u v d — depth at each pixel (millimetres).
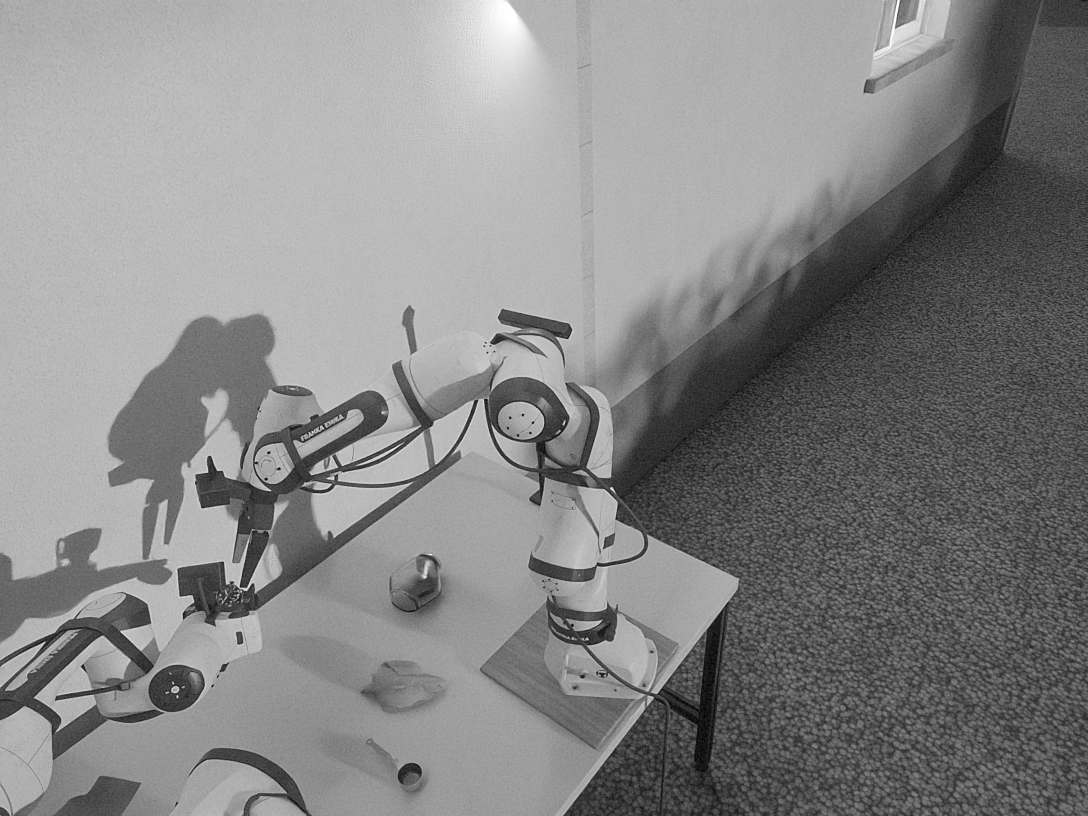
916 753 2145
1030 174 5742
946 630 2473
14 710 960
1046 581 2612
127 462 1461
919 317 4109
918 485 3038
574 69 2041
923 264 4621
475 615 1703
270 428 1329
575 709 1487
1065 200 5300
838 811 2028
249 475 1359
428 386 1183
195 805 941
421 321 1922
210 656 1155
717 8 2454
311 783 1407
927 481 3054
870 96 3676
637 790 2104
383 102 1626
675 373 3083
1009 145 6306
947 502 2951
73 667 1043
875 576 2672
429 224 1836
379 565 1844
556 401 1149
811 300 3989
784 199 3322
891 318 4117
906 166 4446
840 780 2095
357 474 1930
